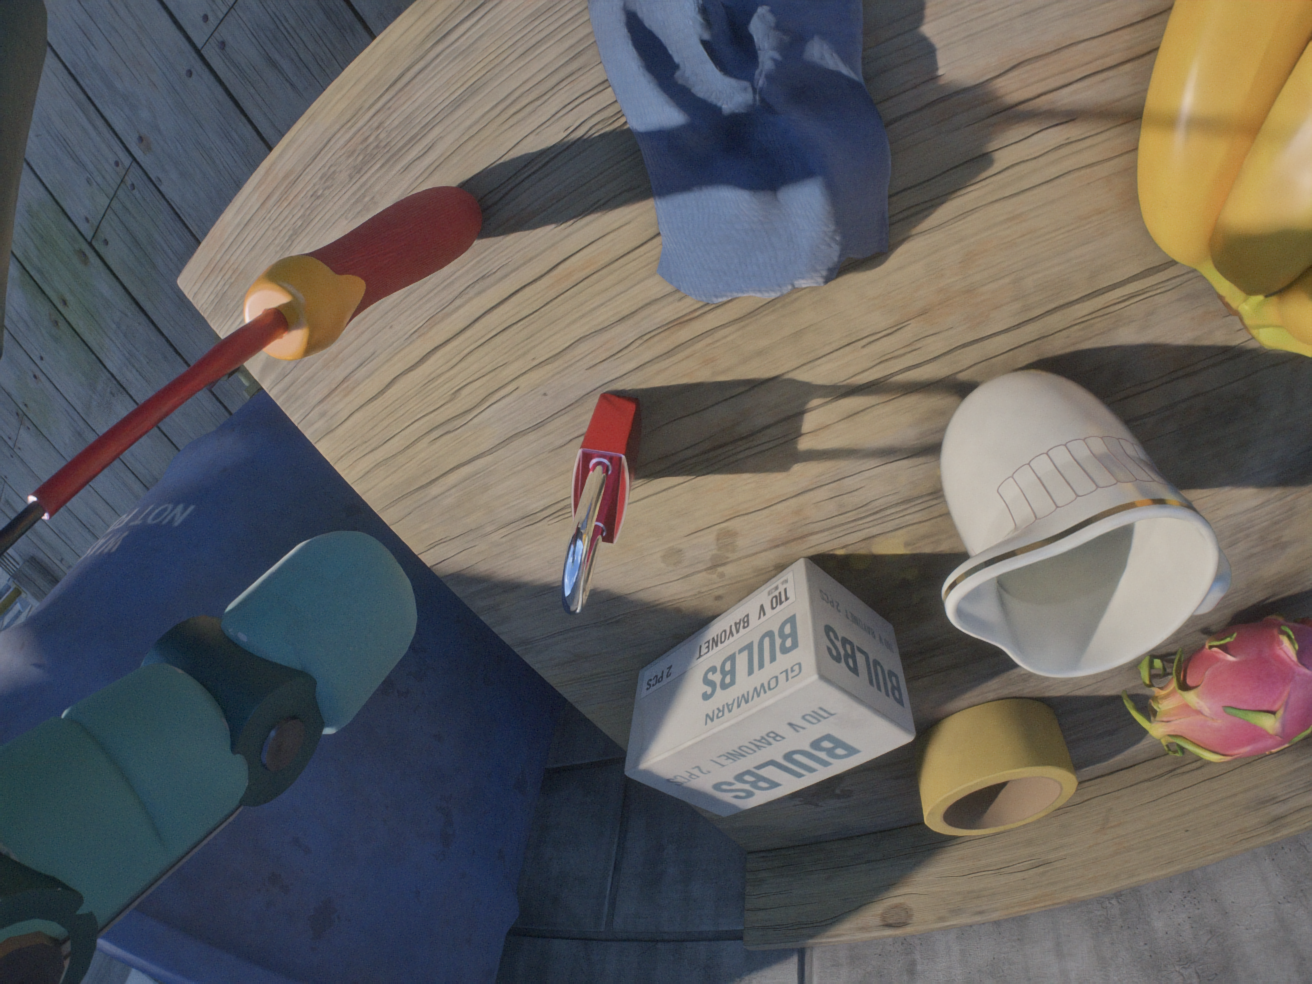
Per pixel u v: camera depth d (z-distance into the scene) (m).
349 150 0.160
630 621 0.291
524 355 0.205
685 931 0.511
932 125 0.137
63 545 1.881
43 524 1.812
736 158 0.136
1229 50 0.081
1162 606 0.133
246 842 0.256
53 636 0.273
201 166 0.904
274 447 0.455
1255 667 0.197
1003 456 0.147
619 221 0.170
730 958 0.464
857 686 0.212
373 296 0.121
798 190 0.132
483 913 0.380
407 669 0.393
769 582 0.257
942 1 0.113
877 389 0.195
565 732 0.819
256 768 0.052
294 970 0.232
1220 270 0.116
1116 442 0.128
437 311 0.197
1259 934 0.237
